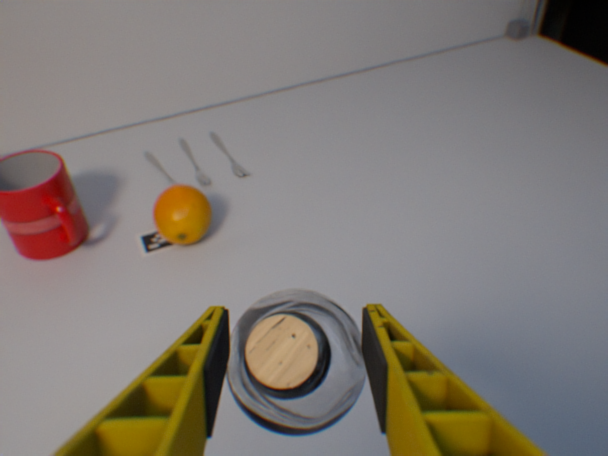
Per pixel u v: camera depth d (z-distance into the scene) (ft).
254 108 2.760
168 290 1.799
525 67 3.071
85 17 2.268
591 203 2.114
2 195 1.719
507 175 2.268
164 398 0.320
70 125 2.508
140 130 2.609
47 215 1.811
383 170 2.313
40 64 2.297
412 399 0.296
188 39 2.520
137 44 2.429
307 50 2.842
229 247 1.956
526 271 1.837
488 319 1.680
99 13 2.284
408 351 0.369
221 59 2.653
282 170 2.327
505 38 3.401
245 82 2.787
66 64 2.344
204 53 2.595
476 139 2.491
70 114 2.478
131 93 2.549
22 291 1.808
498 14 3.300
